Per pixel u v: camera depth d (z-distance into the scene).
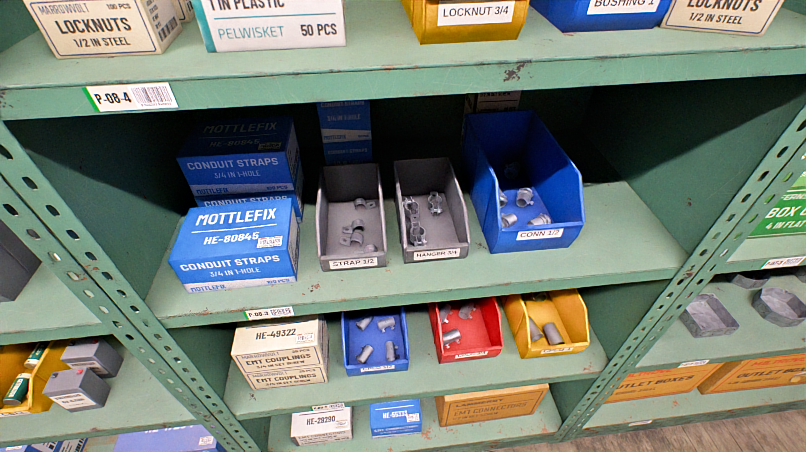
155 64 0.375
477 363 0.934
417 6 0.402
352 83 0.377
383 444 1.173
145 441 1.088
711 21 0.422
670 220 0.712
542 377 0.909
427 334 0.991
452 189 0.711
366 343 0.970
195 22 0.467
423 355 0.950
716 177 0.611
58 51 0.381
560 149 0.682
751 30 0.416
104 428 0.835
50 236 0.458
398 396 0.886
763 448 1.248
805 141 0.493
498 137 0.816
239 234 0.606
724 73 0.415
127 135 0.607
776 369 1.179
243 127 0.684
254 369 0.822
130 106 0.367
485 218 0.688
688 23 0.429
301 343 0.790
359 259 0.619
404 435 1.187
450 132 0.947
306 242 0.701
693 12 0.422
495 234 0.642
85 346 0.864
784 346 0.961
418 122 0.918
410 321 1.019
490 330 0.960
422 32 0.392
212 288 0.619
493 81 0.392
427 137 0.949
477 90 0.397
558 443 1.263
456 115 0.917
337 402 0.872
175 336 0.700
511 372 0.918
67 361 0.850
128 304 0.557
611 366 0.897
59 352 0.903
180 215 0.756
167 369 0.689
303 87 0.374
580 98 0.923
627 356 0.870
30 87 0.347
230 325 0.963
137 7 0.363
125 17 0.368
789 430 1.286
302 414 1.156
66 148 0.481
